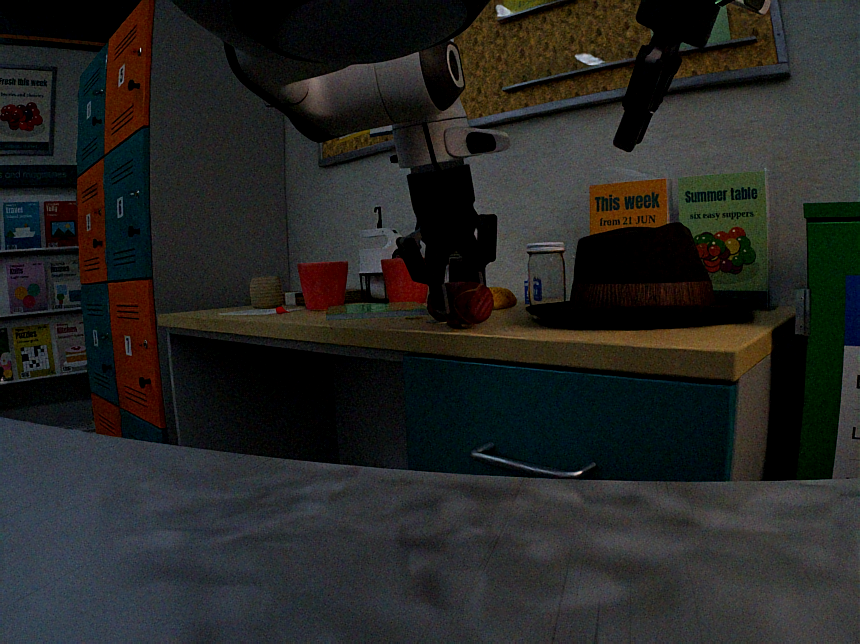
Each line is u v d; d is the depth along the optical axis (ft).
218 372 4.659
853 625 0.507
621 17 3.174
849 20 2.295
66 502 1.004
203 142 5.159
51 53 9.210
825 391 1.738
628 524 0.876
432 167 2.114
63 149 9.655
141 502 1.028
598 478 1.833
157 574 0.756
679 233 2.211
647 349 1.677
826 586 0.600
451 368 2.237
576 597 0.681
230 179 5.399
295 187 5.760
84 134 6.216
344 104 1.776
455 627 0.637
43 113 9.267
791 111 2.627
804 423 1.799
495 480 1.123
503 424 2.089
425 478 1.155
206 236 5.257
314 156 5.496
